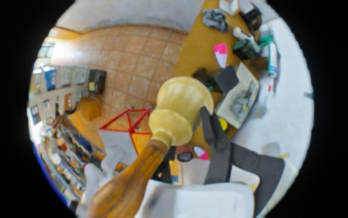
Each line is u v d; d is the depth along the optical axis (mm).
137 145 1533
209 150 427
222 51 235
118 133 528
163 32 915
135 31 892
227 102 303
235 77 187
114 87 1189
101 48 945
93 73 955
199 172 549
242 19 158
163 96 94
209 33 244
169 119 62
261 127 230
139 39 949
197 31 246
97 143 1656
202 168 545
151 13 548
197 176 539
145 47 999
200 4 279
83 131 1585
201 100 85
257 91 276
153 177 55
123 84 1175
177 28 823
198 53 281
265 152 154
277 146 102
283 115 109
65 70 458
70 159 733
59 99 455
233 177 250
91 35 776
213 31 237
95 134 1550
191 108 74
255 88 273
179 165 958
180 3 330
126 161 633
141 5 379
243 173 210
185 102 75
